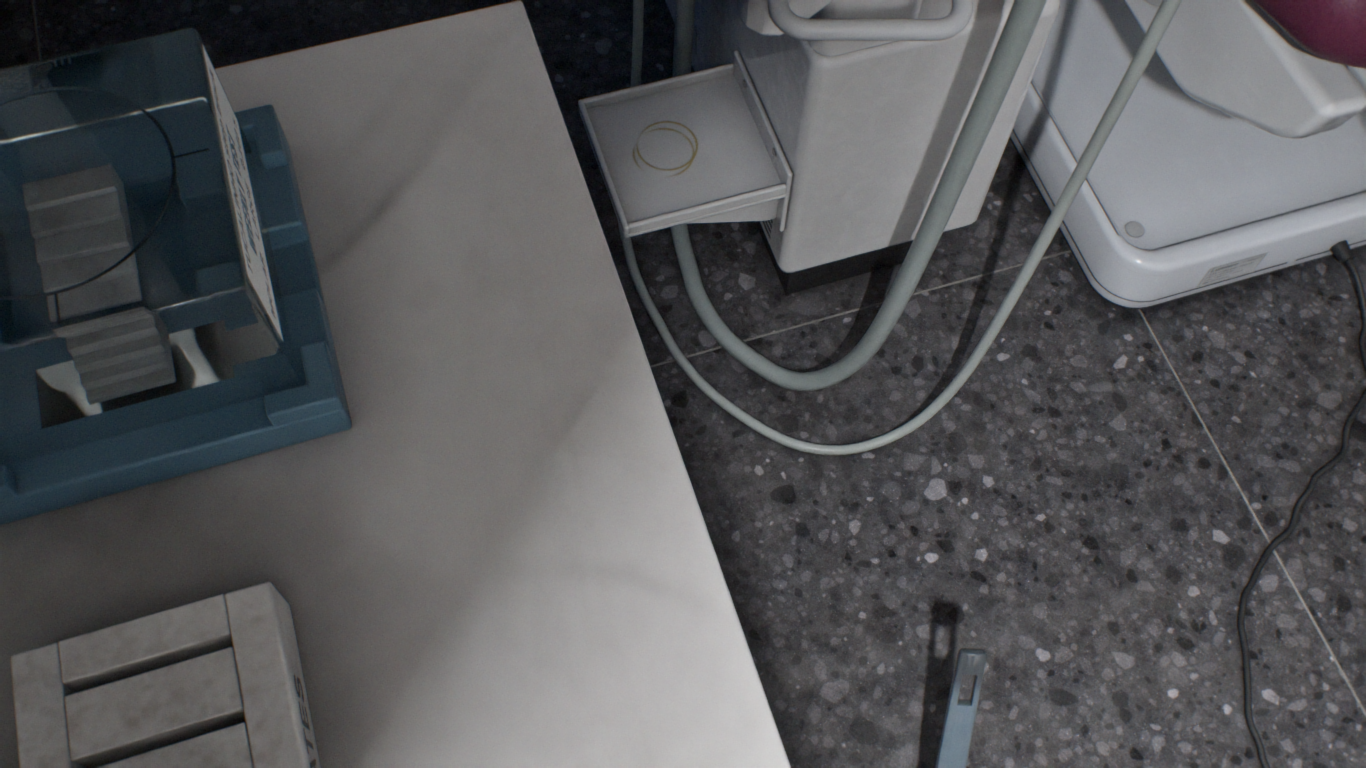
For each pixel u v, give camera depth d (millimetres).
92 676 323
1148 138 1529
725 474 1409
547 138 427
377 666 345
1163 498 1407
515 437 377
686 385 1458
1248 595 1352
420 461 372
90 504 364
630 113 1320
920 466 1418
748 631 1328
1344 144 1531
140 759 312
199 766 312
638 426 379
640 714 340
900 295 1212
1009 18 891
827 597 1347
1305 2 961
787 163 1259
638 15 1373
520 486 370
